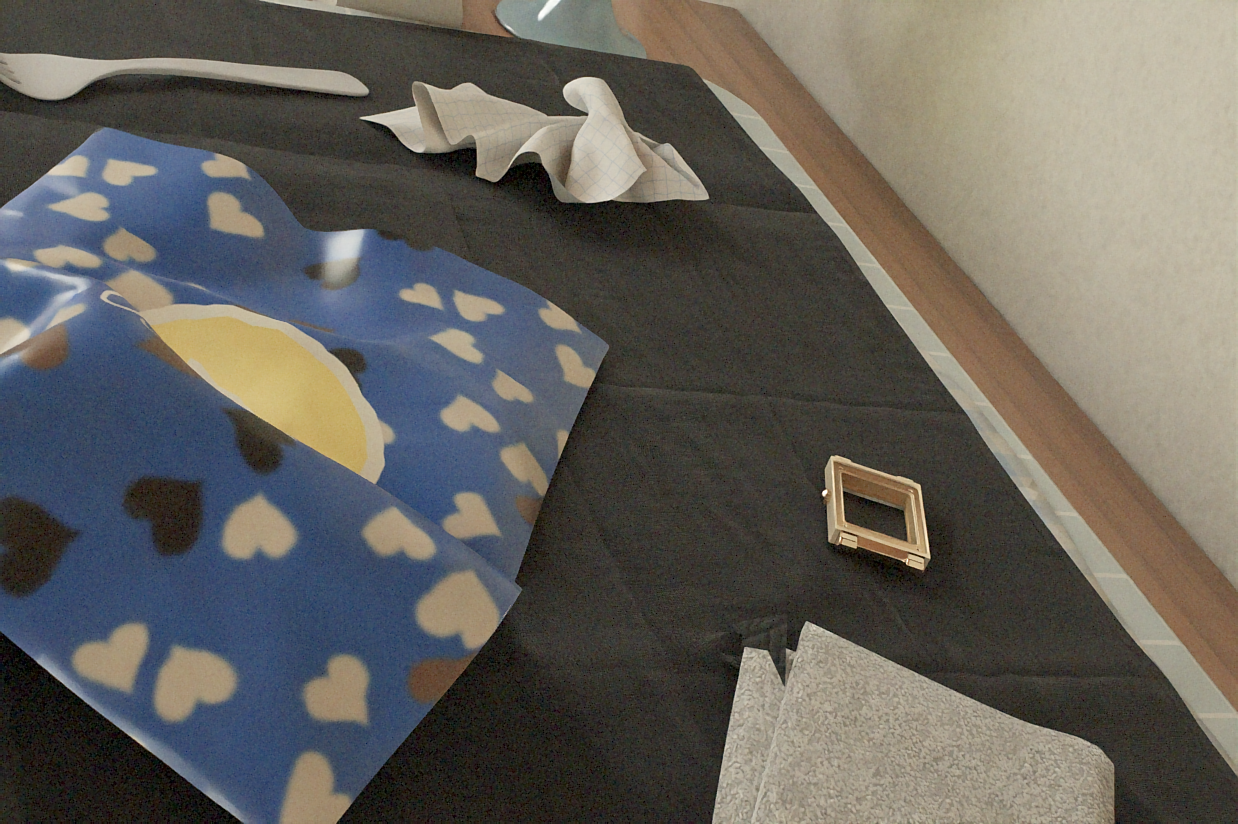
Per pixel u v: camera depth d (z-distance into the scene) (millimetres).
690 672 432
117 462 359
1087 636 507
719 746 416
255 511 366
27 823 333
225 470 367
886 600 489
